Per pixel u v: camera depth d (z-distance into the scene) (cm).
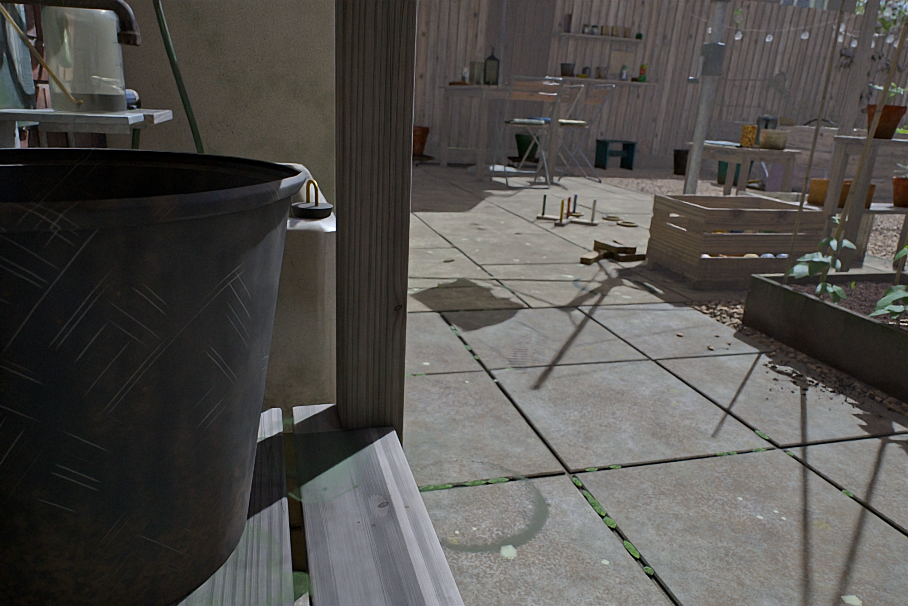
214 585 41.3
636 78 672.7
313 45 169.0
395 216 56.5
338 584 42.0
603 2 655.7
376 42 51.6
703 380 154.3
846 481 113.7
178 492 36.8
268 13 163.9
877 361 153.1
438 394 139.5
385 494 51.9
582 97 681.6
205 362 35.2
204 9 159.8
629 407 138.2
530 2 636.3
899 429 134.5
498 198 435.1
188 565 39.6
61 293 28.5
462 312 194.9
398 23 51.6
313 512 49.2
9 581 34.0
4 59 99.5
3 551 33.1
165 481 35.8
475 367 155.1
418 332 176.1
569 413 133.9
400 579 42.8
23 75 107.4
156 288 31.1
